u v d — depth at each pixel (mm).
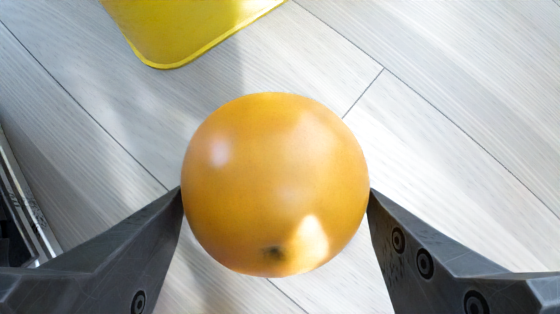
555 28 217
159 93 213
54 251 187
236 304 191
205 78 214
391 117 207
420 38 216
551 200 196
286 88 212
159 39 183
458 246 83
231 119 103
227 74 214
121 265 82
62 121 212
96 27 223
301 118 102
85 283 67
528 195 197
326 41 217
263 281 193
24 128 212
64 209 202
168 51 197
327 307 189
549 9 220
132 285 87
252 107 105
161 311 190
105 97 214
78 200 203
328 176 96
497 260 191
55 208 202
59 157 208
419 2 221
